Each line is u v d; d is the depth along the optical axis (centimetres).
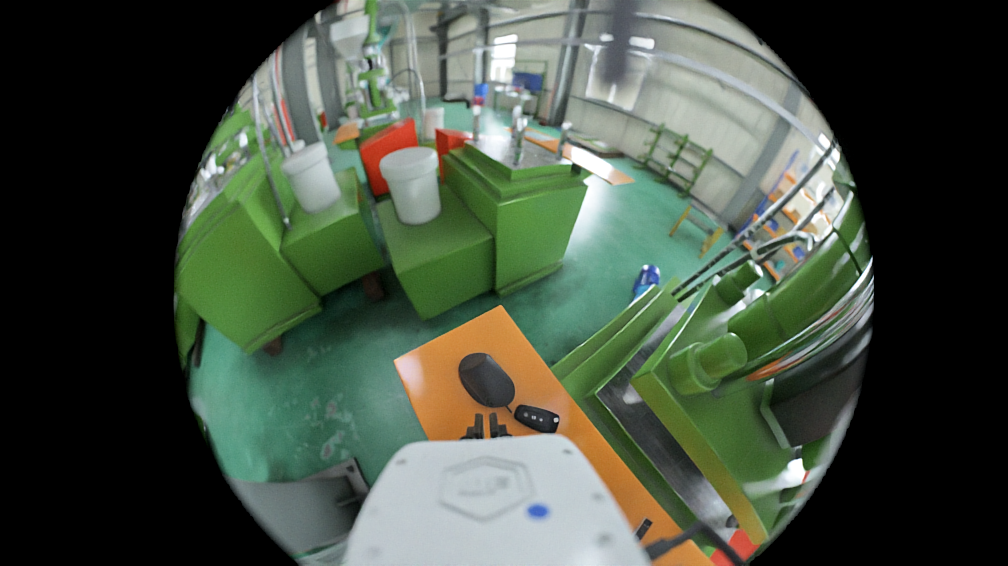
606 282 163.6
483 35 474.9
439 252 92.8
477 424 14.7
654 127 334.4
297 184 69.4
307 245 79.1
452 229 103.2
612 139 428.7
